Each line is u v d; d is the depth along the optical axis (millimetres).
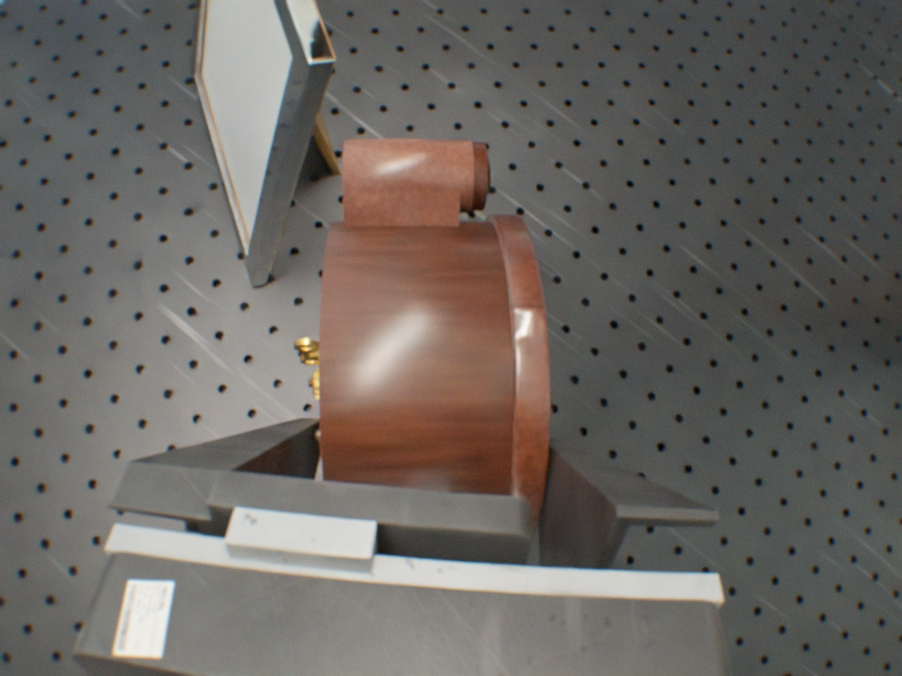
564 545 157
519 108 516
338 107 494
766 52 572
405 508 108
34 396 412
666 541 451
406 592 101
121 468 411
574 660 95
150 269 444
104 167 456
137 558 100
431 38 521
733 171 532
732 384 487
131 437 416
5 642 371
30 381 414
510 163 503
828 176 548
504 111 513
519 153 506
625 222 505
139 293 439
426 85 509
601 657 95
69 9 483
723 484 467
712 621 101
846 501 478
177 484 112
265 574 101
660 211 512
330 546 101
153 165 462
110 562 100
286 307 452
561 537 162
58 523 396
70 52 474
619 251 507
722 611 445
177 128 472
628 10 558
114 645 89
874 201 550
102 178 454
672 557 449
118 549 101
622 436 465
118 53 480
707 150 533
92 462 408
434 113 504
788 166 543
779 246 522
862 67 589
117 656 88
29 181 446
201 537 105
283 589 99
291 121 284
